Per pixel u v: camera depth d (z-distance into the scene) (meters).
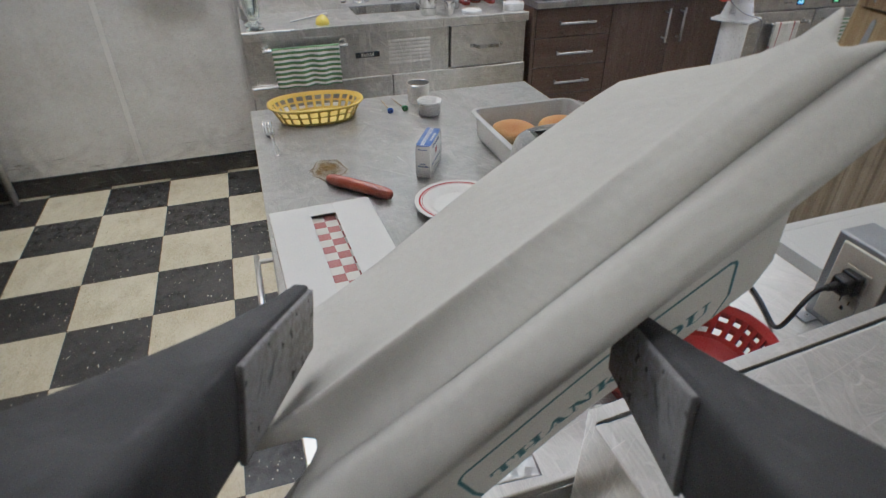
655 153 0.107
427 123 1.398
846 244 0.720
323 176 1.161
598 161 0.140
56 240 2.647
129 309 2.229
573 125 0.181
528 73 2.879
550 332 0.098
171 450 0.065
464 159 1.226
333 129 1.369
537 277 0.105
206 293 2.312
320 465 0.101
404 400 0.103
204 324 2.154
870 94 0.105
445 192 1.082
